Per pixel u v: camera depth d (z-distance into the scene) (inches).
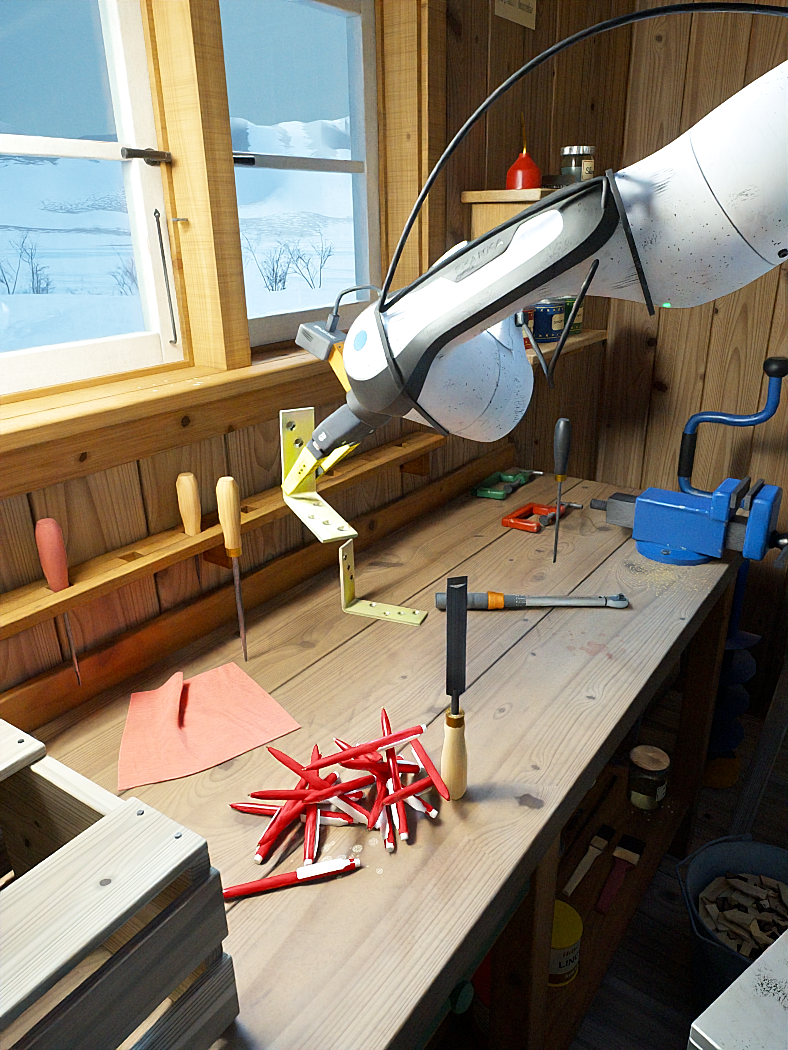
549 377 23.15
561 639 43.33
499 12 56.80
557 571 51.62
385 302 24.03
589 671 40.25
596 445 93.52
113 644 39.14
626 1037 56.56
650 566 52.10
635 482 91.72
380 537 57.06
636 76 77.75
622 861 62.47
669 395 86.01
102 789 22.86
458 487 65.25
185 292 42.32
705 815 77.26
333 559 52.85
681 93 75.88
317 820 29.84
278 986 23.99
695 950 56.81
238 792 32.17
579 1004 51.68
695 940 56.05
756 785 67.87
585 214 19.80
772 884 58.45
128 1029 18.75
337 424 31.27
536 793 31.81
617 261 20.01
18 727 35.58
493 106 58.92
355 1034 22.54
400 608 46.68
